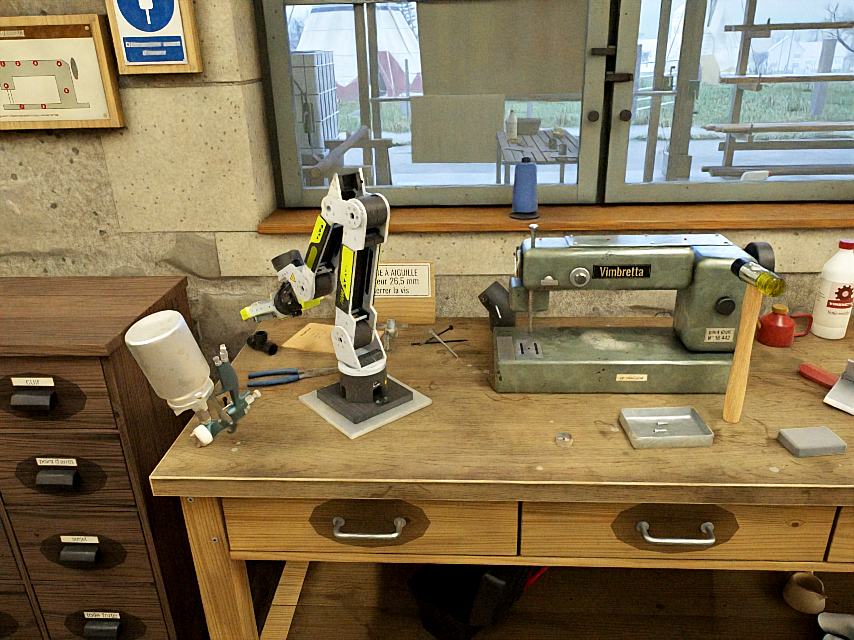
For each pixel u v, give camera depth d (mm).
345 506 1163
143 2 1483
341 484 1103
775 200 1750
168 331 1051
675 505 1124
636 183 1760
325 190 1806
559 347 1372
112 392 1401
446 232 1689
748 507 1117
